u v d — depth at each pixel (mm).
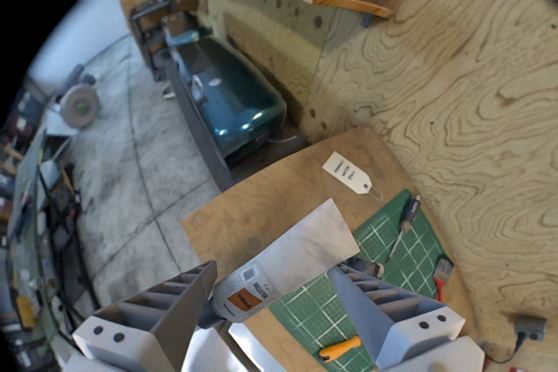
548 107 84
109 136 884
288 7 294
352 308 93
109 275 796
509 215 249
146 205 982
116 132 915
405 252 402
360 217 388
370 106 407
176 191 1068
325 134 649
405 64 252
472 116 219
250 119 348
